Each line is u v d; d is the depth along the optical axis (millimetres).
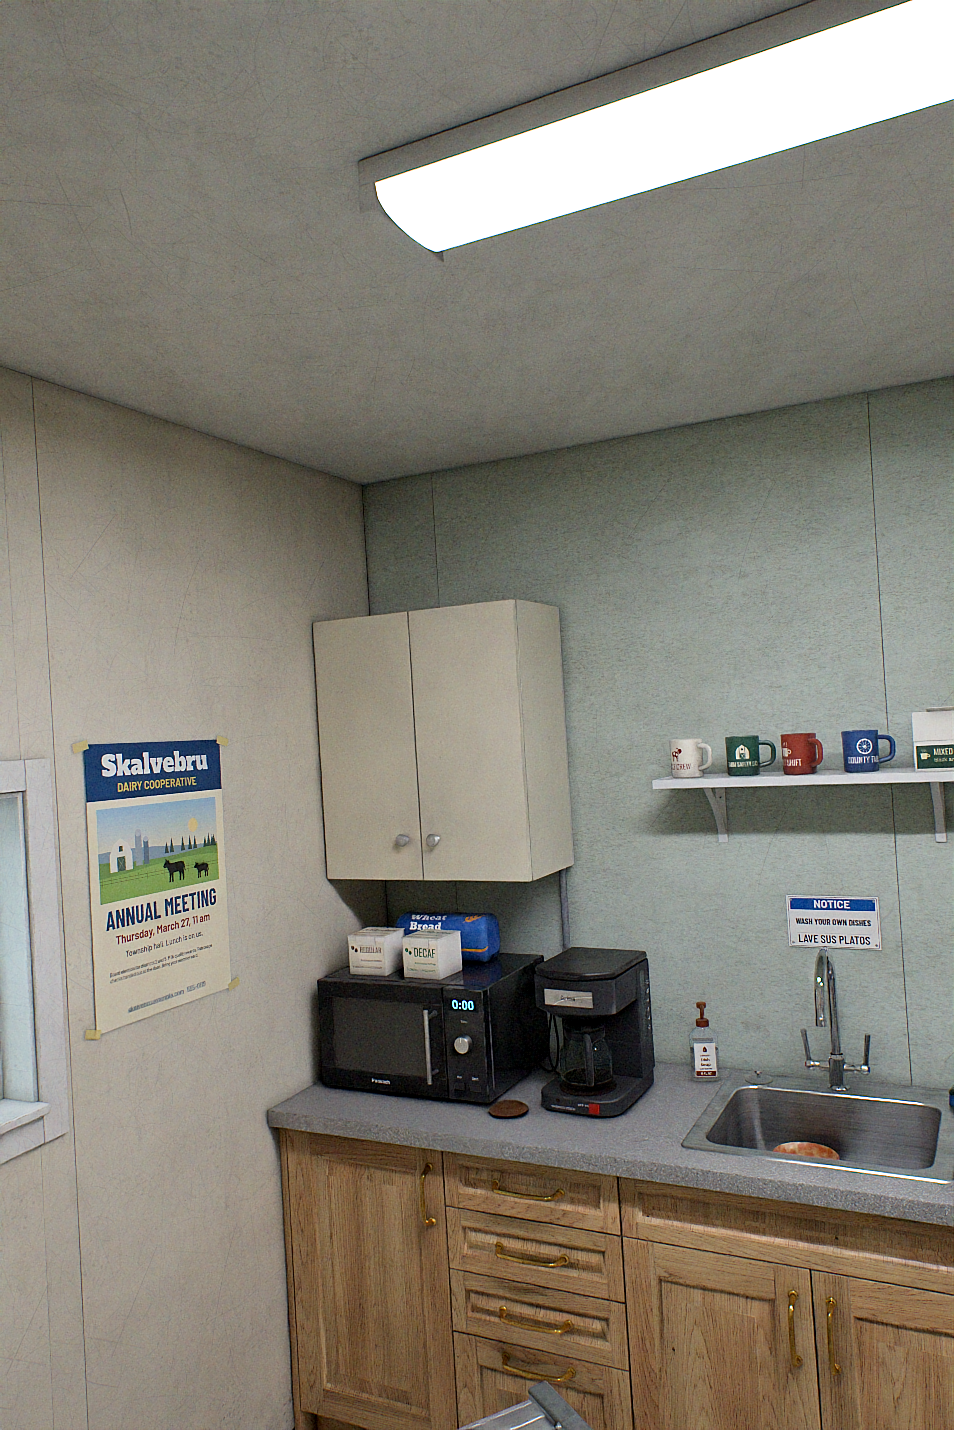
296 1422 2670
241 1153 2555
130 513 2345
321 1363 2634
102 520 2270
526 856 2655
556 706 2877
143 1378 2242
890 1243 2036
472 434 2732
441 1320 2479
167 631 2427
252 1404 2543
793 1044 2679
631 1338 2271
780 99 1199
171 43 1145
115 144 1329
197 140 1330
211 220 1533
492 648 2686
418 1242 2512
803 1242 2115
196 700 2501
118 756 2267
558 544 2937
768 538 2682
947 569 2499
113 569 2290
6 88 1208
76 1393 2087
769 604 2683
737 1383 2173
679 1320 2225
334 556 3062
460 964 2770
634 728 2849
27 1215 2007
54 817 2112
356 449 2811
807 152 1447
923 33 1109
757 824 2707
